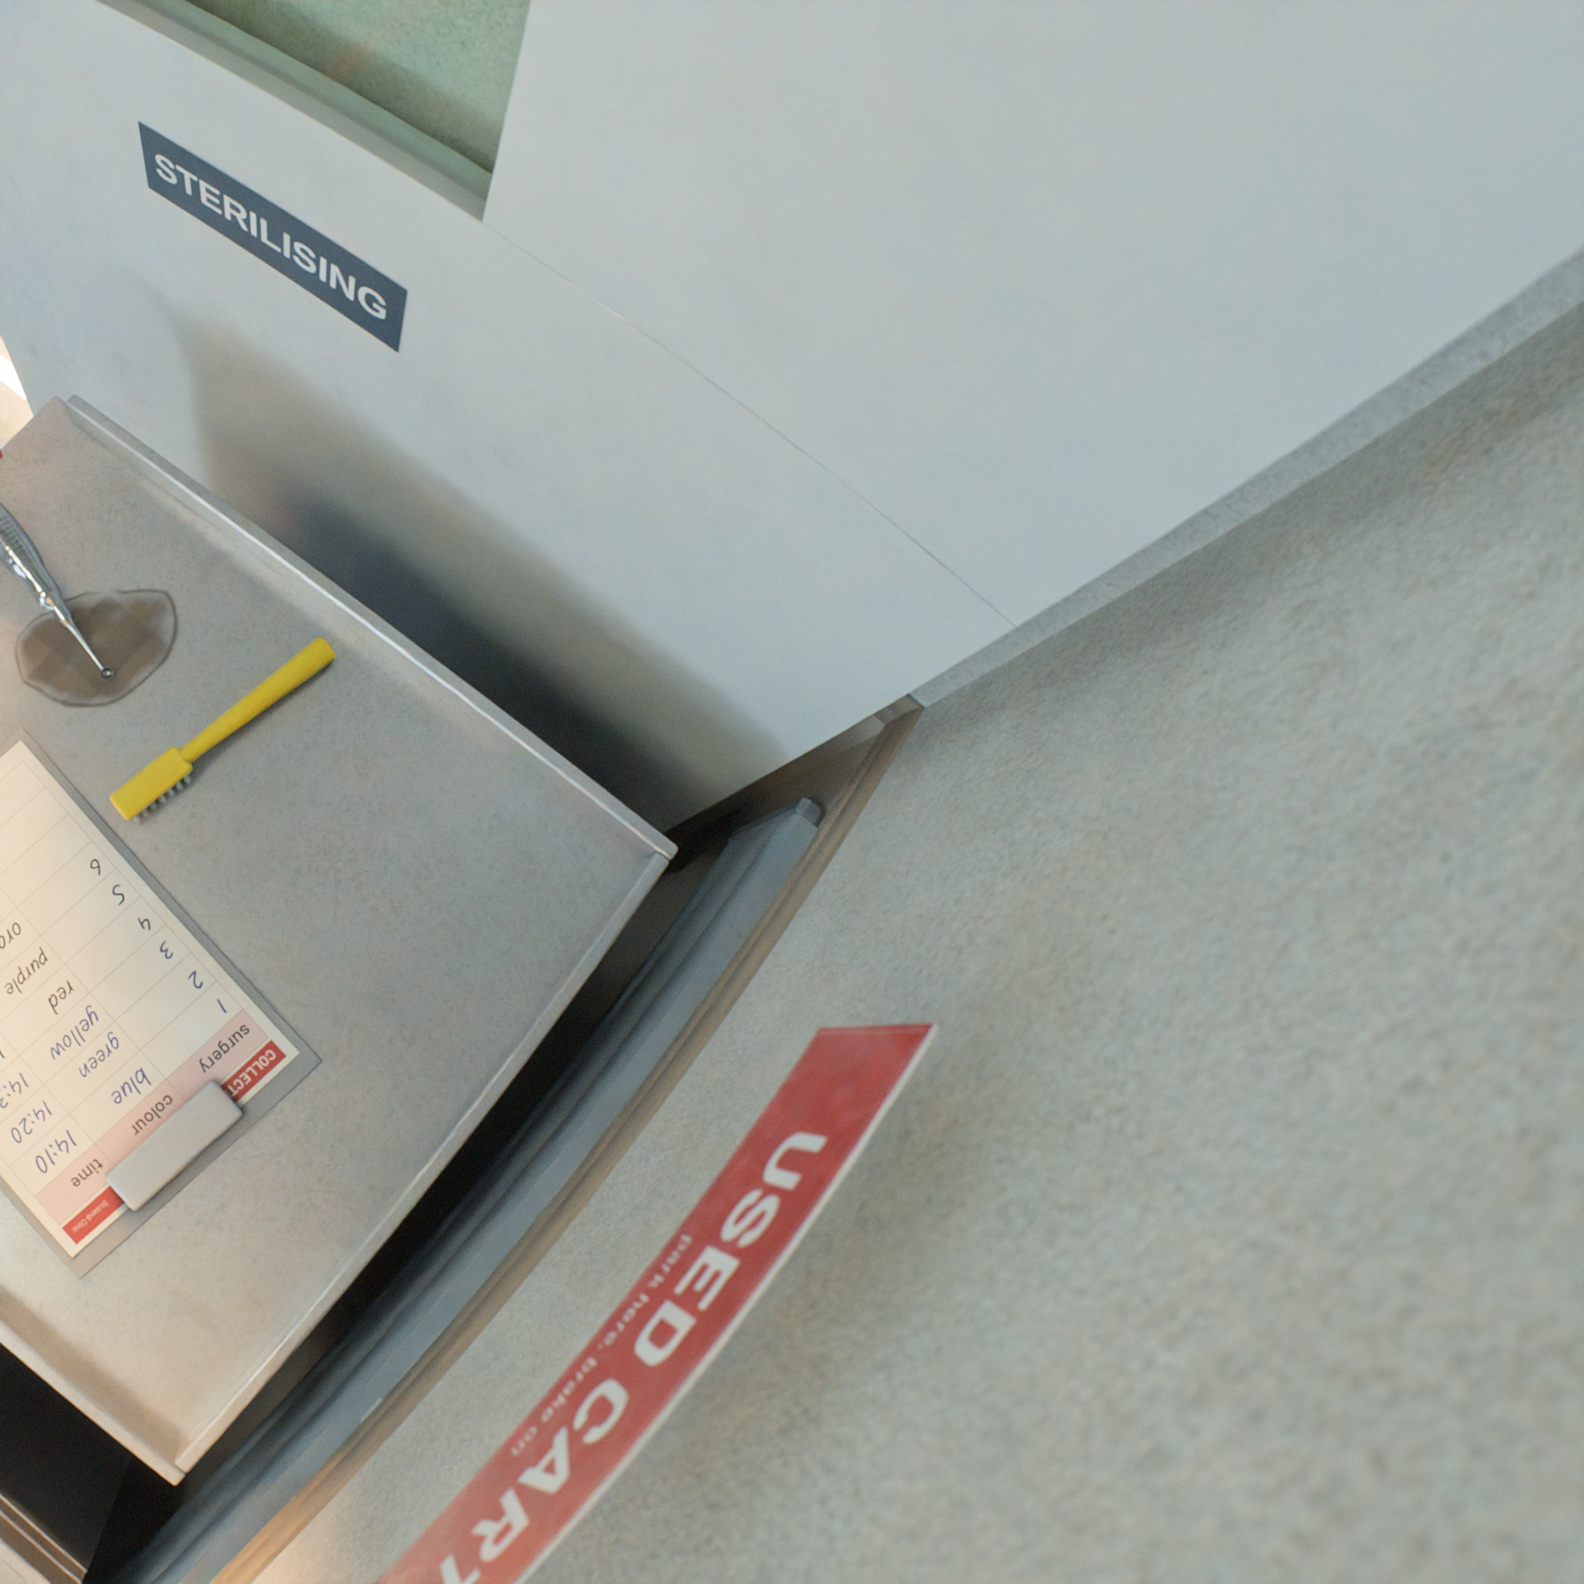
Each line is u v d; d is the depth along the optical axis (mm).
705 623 721
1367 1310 148
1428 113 197
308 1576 516
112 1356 665
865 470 500
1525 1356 109
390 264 652
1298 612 333
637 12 385
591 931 745
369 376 782
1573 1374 98
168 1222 691
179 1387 660
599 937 714
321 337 784
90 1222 688
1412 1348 133
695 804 959
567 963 739
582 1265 566
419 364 723
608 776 1058
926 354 418
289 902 751
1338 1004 210
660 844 731
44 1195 692
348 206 631
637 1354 328
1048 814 443
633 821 735
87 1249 683
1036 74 288
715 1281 322
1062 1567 172
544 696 1019
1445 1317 130
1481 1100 151
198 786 774
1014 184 327
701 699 806
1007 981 384
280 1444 696
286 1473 651
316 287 731
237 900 752
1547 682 189
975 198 344
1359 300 253
